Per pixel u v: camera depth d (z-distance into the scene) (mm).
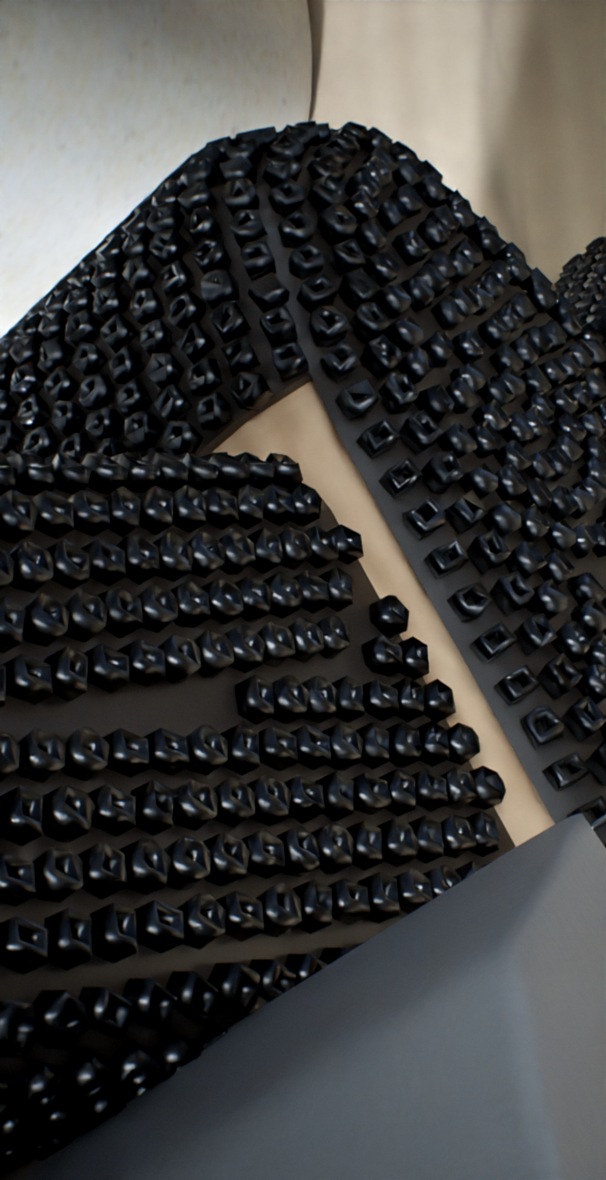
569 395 133
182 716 94
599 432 133
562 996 58
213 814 89
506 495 119
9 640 87
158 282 126
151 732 90
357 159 133
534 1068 51
